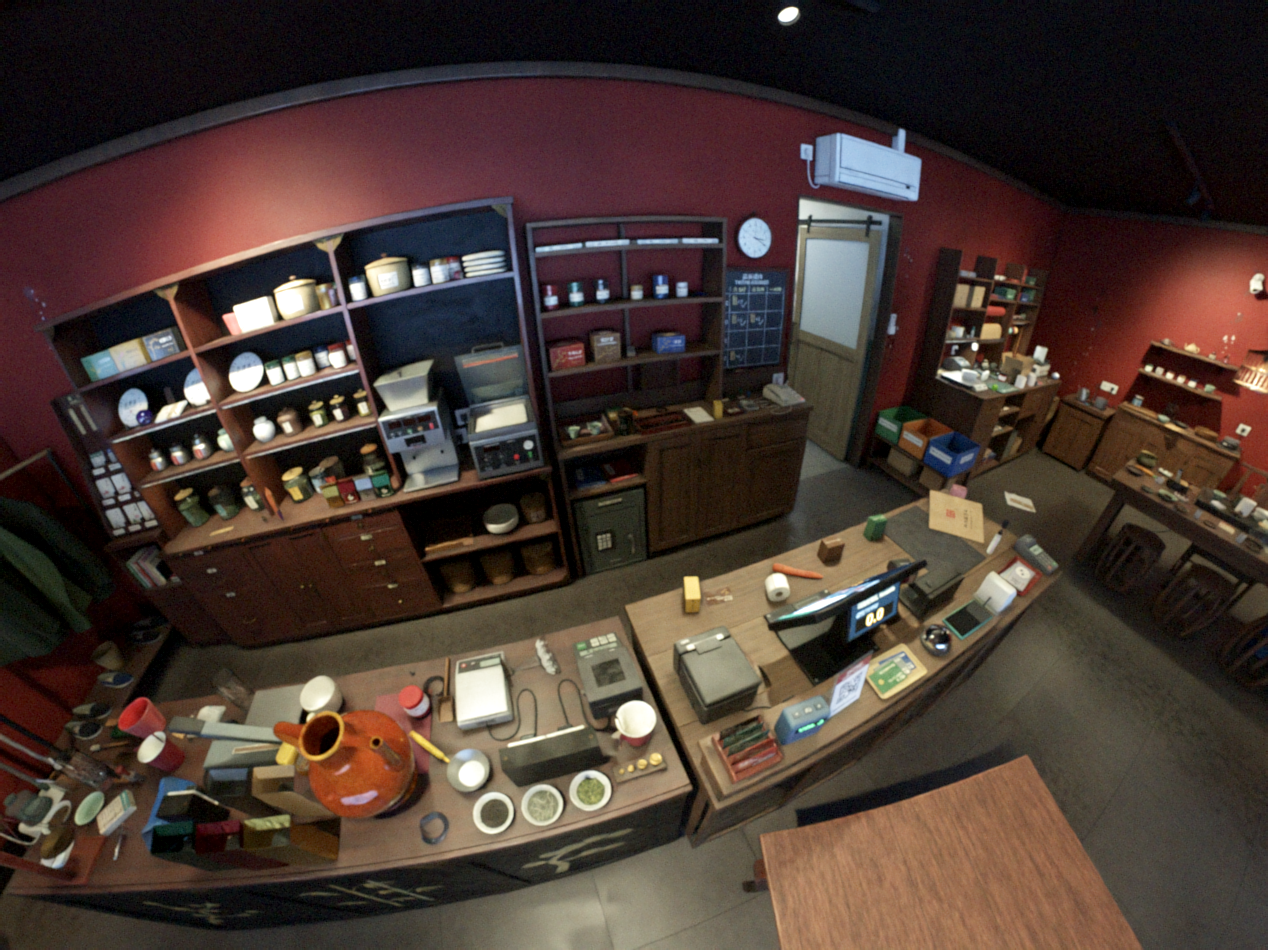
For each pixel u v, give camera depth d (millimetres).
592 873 1101
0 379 900
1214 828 677
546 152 1525
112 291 1040
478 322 1828
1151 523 2305
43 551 1013
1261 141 638
